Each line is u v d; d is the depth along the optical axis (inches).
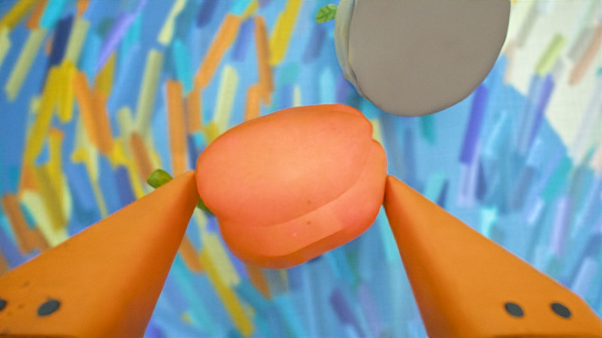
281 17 7.99
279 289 7.36
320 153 4.76
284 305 7.33
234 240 5.09
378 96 6.05
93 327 2.90
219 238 7.43
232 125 7.69
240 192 4.72
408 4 5.43
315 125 4.95
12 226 7.30
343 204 4.94
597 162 7.90
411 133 7.82
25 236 7.29
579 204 7.79
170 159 7.56
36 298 3.00
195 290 7.30
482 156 7.82
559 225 7.72
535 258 7.63
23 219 7.32
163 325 7.21
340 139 4.91
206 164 4.85
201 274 7.34
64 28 7.78
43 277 3.21
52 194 7.40
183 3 7.94
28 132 7.51
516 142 7.88
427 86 6.17
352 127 5.17
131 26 7.84
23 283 3.13
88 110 7.61
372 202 5.10
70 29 7.78
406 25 5.58
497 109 7.95
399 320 7.39
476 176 7.77
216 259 7.38
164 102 7.69
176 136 7.62
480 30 5.91
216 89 7.76
